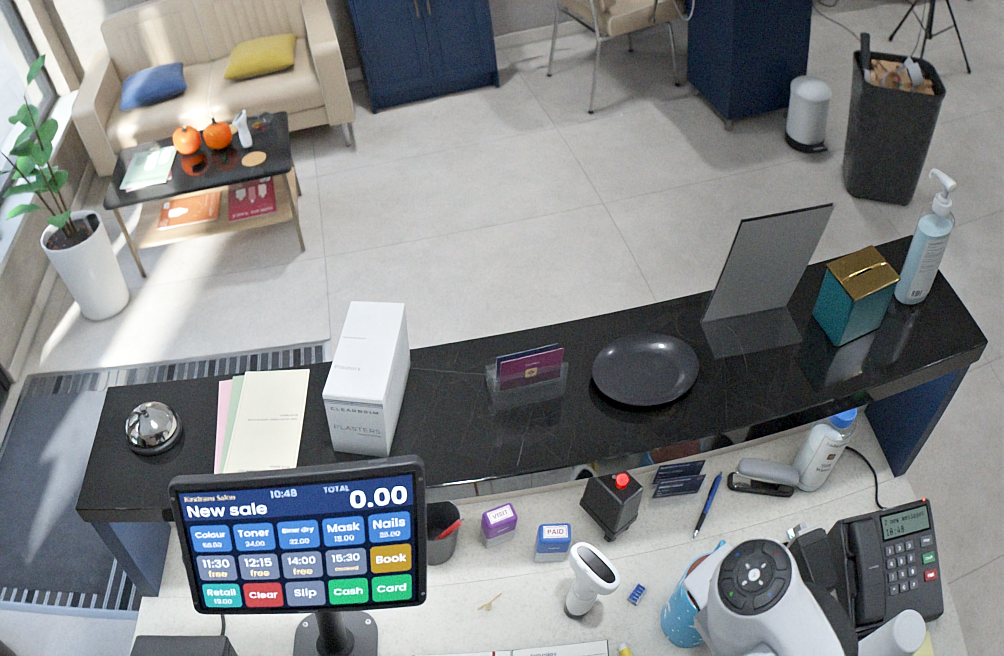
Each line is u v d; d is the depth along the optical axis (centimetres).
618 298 177.7
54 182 277.4
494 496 91.0
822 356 48.1
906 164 109.7
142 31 367.5
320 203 294.1
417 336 212.9
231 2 343.0
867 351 43.3
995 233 77.4
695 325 64.1
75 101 353.0
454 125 291.5
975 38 113.2
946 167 106.2
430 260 236.3
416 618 83.7
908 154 107.8
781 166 166.4
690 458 74.0
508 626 74.7
